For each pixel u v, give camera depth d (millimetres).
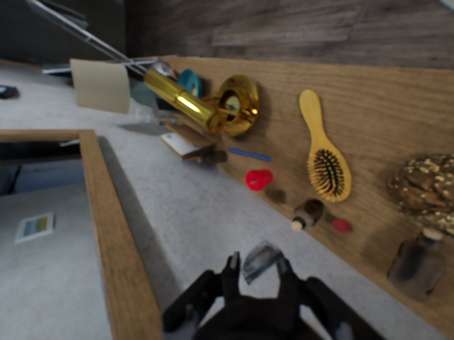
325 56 890
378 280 252
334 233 290
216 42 1509
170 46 2171
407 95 205
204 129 457
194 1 1666
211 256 243
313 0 895
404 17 666
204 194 378
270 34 1108
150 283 176
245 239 286
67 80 1464
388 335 198
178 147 491
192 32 1764
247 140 413
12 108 590
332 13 841
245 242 280
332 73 260
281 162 350
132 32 3258
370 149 238
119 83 551
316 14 894
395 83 211
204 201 355
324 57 894
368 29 750
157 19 2349
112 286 165
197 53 1749
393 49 701
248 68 381
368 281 262
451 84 179
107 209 251
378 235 245
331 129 272
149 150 527
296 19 973
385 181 231
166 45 2252
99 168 342
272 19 1083
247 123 363
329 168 255
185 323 104
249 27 1223
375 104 228
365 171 246
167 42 2219
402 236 225
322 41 891
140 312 152
